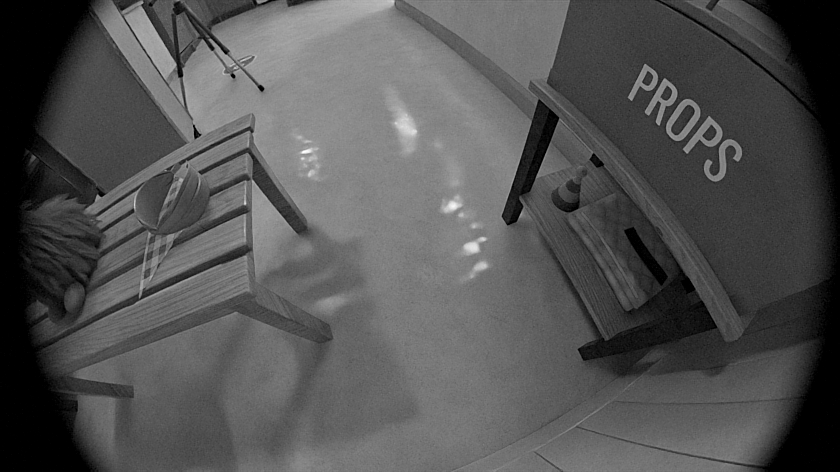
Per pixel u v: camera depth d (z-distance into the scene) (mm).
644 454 224
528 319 650
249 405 551
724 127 176
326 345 635
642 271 494
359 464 493
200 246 325
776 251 152
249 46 1731
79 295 264
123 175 708
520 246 750
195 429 503
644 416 310
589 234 549
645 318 488
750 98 139
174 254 320
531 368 591
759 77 123
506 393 566
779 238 147
